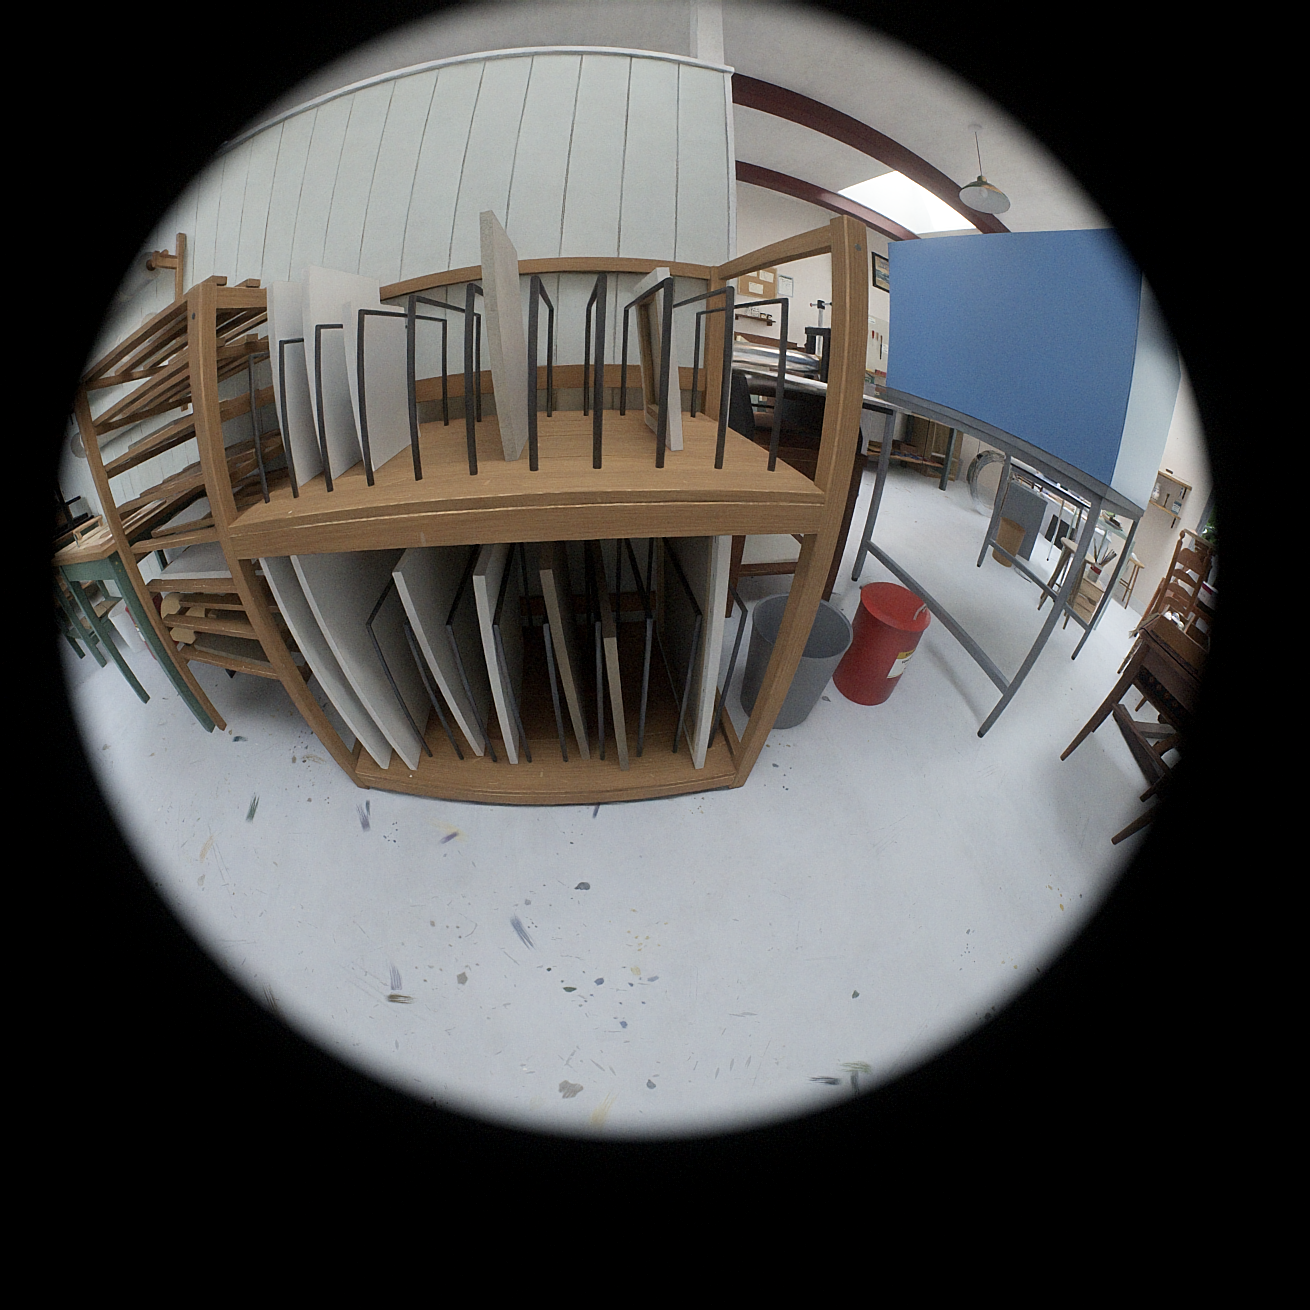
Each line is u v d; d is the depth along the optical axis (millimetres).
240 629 559
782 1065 187
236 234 386
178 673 536
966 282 694
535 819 770
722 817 791
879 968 332
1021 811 536
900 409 886
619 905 585
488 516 453
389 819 674
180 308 212
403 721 754
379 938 376
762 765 923
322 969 241
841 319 396
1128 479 400
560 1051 241
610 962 452
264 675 620
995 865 435
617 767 833
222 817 422
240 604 634
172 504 548
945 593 1645
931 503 2959
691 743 859
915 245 841
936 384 1025
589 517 473
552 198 670
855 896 529
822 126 984
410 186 547
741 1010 325
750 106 974
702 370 936
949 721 947
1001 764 721
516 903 561
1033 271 409
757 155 1738
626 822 783
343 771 752
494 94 414
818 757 926
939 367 983
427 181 553
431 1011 261
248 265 475
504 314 500
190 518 505
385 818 673
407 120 396
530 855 680
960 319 796
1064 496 1358
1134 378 240
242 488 687
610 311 863
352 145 386
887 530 2302
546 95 450
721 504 489
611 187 672
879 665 998
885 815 714
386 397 578
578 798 783
